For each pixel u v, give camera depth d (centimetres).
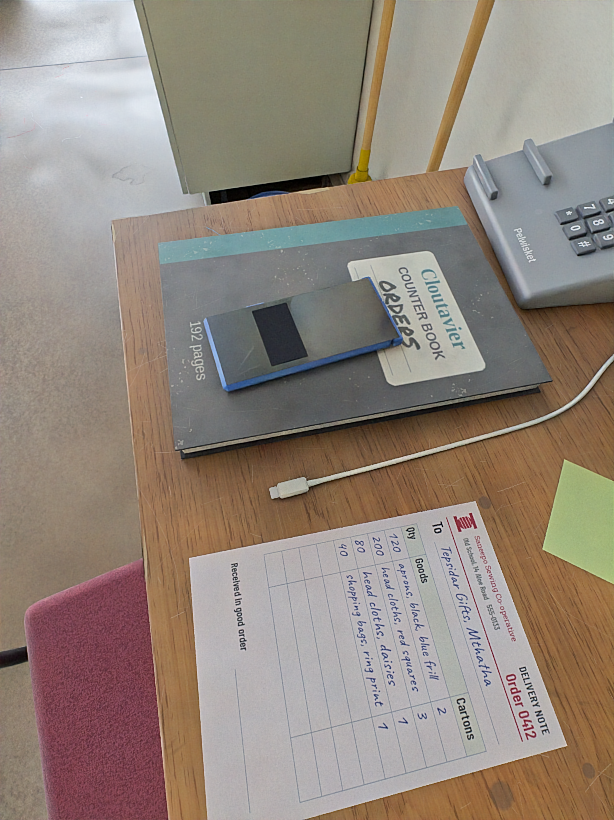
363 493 31.0
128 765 46.5
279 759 24.0
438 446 32.9
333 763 24.0
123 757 46.8
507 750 24.5
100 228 146.1
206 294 36.3
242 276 37.4
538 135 64.0
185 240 39.1
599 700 25.8
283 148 128.2
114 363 122.1
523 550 29.6
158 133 171.1
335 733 24.6
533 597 28.3
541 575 28.9
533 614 27.8
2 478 106.0
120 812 44.7
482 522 30.4
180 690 25.3
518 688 25.9
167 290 36.4
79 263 138.6
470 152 80.1
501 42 66.9
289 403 31.9
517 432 33.7
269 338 33.3
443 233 40.7
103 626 52.4
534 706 25.5
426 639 26.9
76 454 109.4
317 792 23.4
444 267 38.7
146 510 29.9
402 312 36.2
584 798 23.7
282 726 24.6
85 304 131.2
